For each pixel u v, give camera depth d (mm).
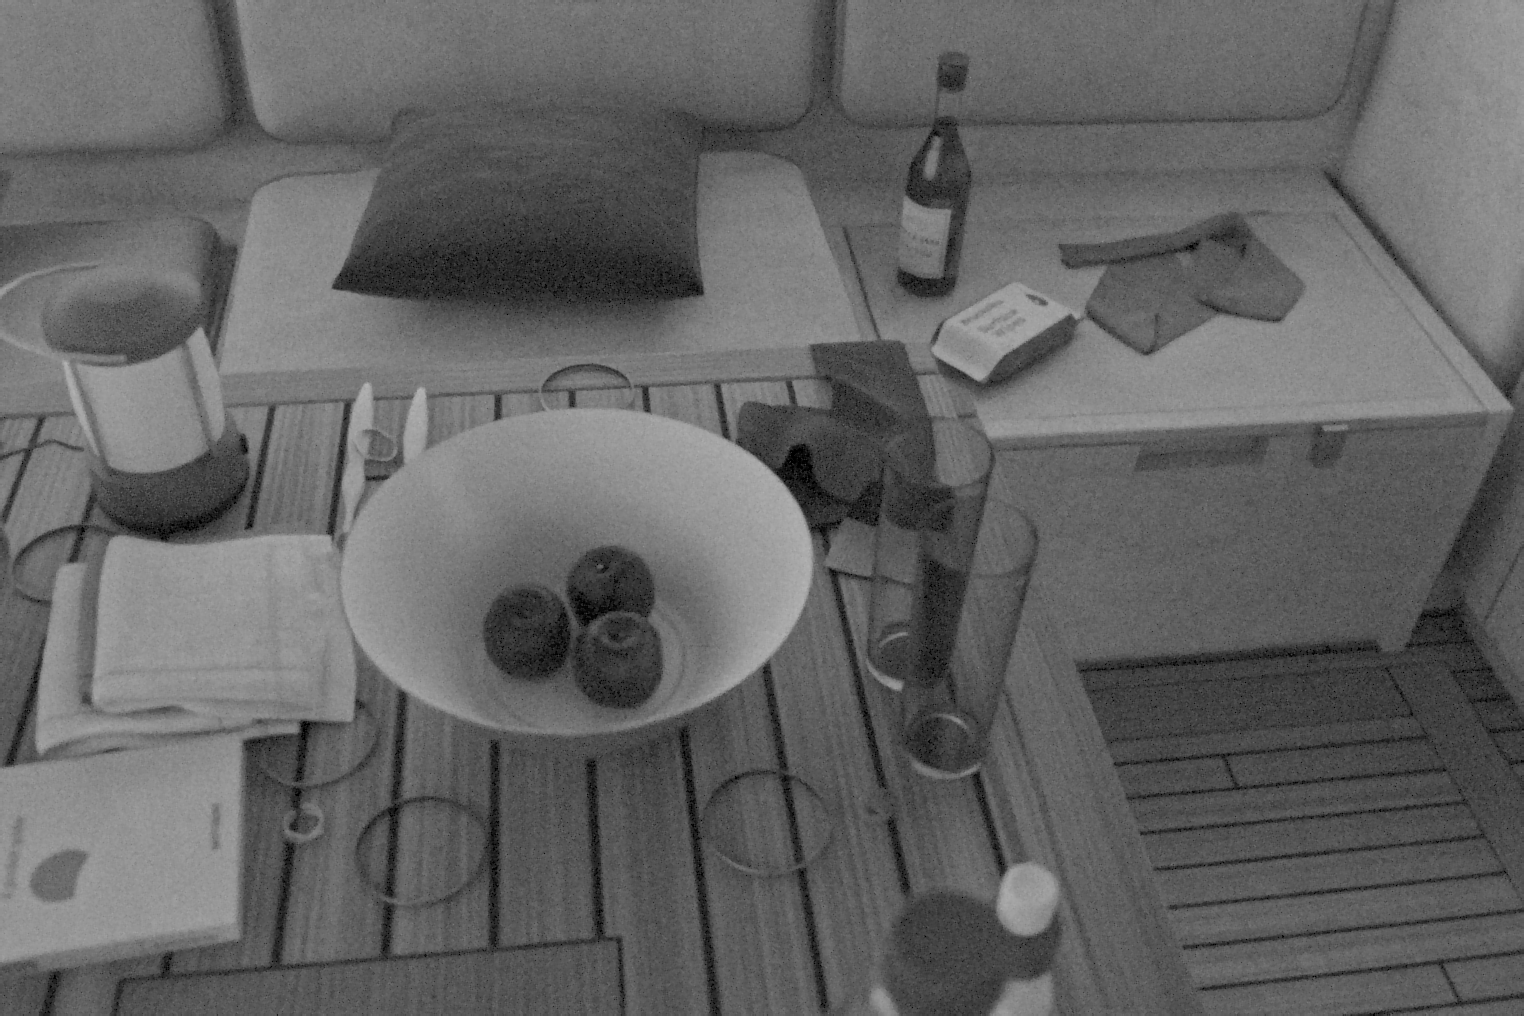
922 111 1864
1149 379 1671
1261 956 1574
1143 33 1830
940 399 1064
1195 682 1868
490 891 744
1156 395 1649
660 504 881
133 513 913
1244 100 1906
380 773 796
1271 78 1891
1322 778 1759
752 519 846
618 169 1503
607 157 1514
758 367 1085
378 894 736
